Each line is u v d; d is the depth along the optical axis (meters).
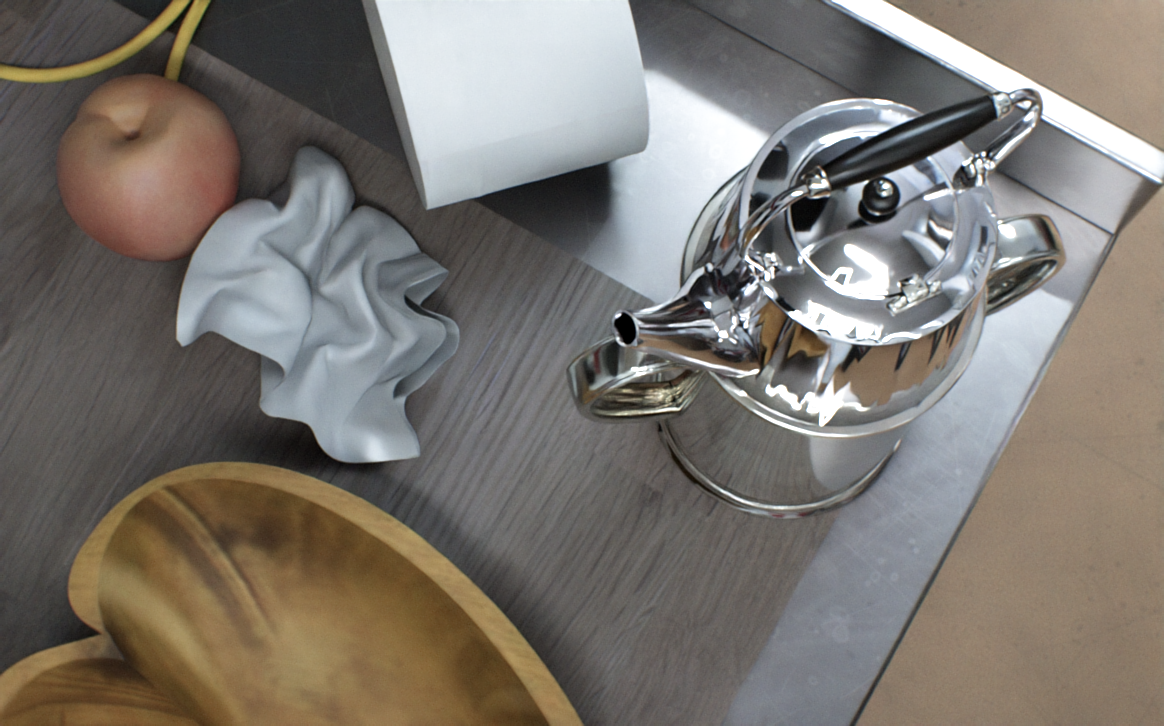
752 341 0.684
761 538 0.870
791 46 0.916
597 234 0.906
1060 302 0.901
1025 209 0.912
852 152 0.583
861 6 0.860
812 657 0.860
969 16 1.820
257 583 0.836
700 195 0.911
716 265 0.690
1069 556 1.697
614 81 0.810
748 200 0.658
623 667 0.855
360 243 0.876
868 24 0.859
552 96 0.808
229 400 0.881
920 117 0.587
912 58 0.863
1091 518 1.706
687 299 0.683
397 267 0.872
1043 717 1.663
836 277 0.643
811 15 0.878
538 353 0.889
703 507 0.873
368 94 0.921
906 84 0.888
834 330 0.647
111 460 0.874
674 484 0.875
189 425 0.878
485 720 0.823
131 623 0.806
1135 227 1.772
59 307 0.891
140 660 0.800
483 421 0.881
